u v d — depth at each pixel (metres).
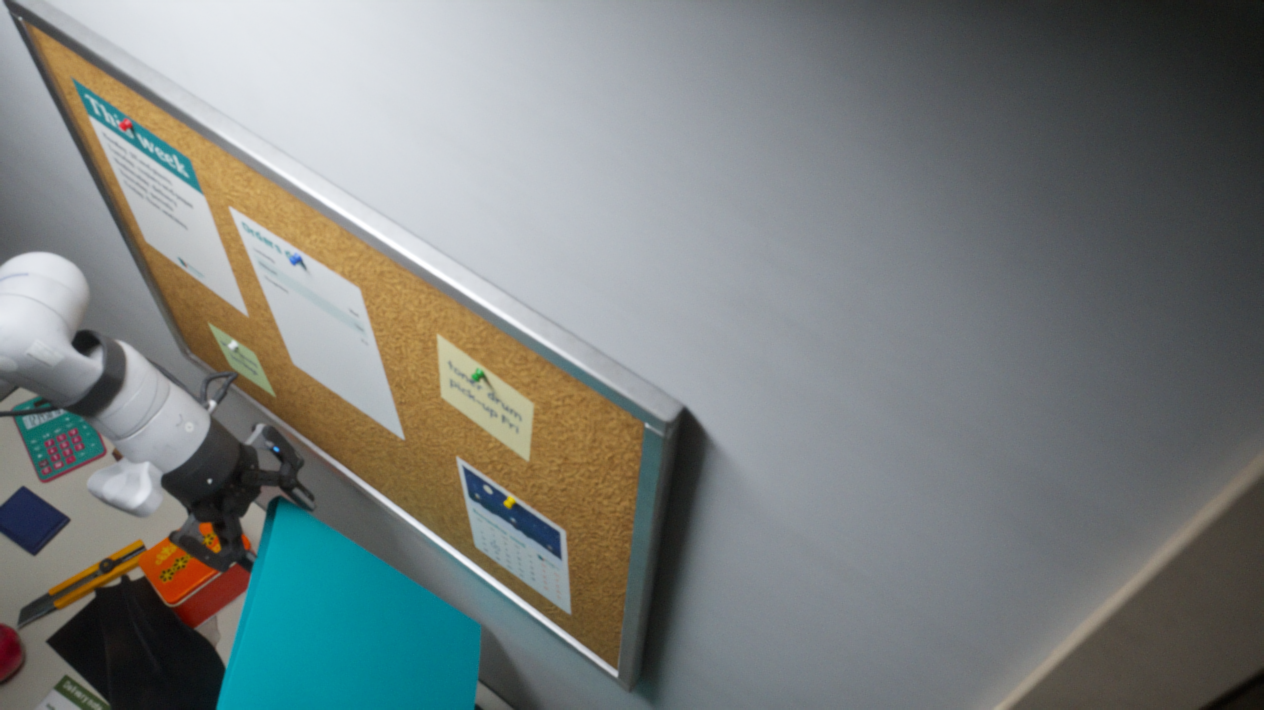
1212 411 0.406
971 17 0.359
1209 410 0.406
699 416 0.643
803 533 0.659
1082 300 0.409
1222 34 0.313
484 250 0.671
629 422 0.676
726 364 0.588
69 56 0.856
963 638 0.625
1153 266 0.380
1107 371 0.424
